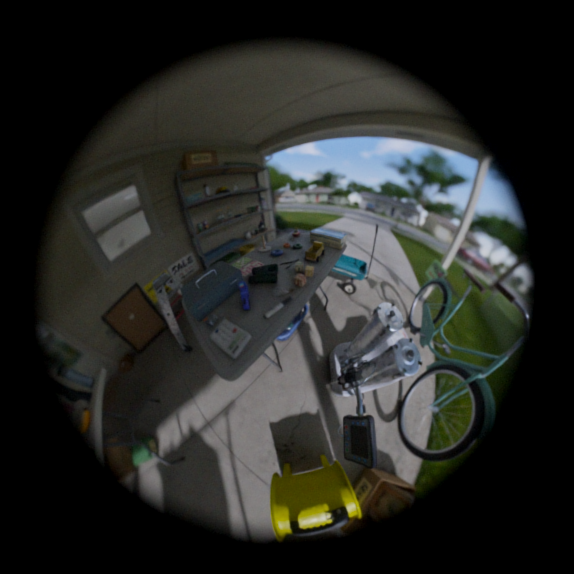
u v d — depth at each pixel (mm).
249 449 347
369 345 459
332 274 1790
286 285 559
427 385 355
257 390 754
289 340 1101
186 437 304
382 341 394
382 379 292
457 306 271
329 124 501
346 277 1707
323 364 878
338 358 740
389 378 259
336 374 659
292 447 366
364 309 1234
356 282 1601
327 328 1144
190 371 827
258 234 2007
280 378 831
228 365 304
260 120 517
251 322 426
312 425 493
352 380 350
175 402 531
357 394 314
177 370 803
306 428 480
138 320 853
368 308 1232
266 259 768
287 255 781
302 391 726
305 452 323
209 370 867
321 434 422
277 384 792
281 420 550
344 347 794
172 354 940
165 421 340
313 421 518
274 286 562
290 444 387
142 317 908
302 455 306
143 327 918
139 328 862
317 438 402
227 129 553
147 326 974
